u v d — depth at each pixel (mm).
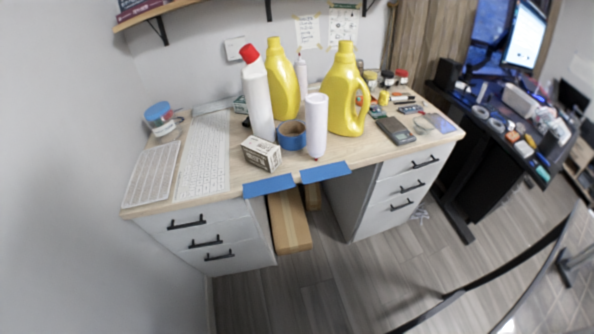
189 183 510
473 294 737
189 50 685
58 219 234
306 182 490
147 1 420
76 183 313
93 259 306
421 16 696
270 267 1022
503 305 615
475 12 688
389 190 722
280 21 706
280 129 590
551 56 1089
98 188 392
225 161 562
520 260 367
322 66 887
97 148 410
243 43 704
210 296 874
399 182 702
